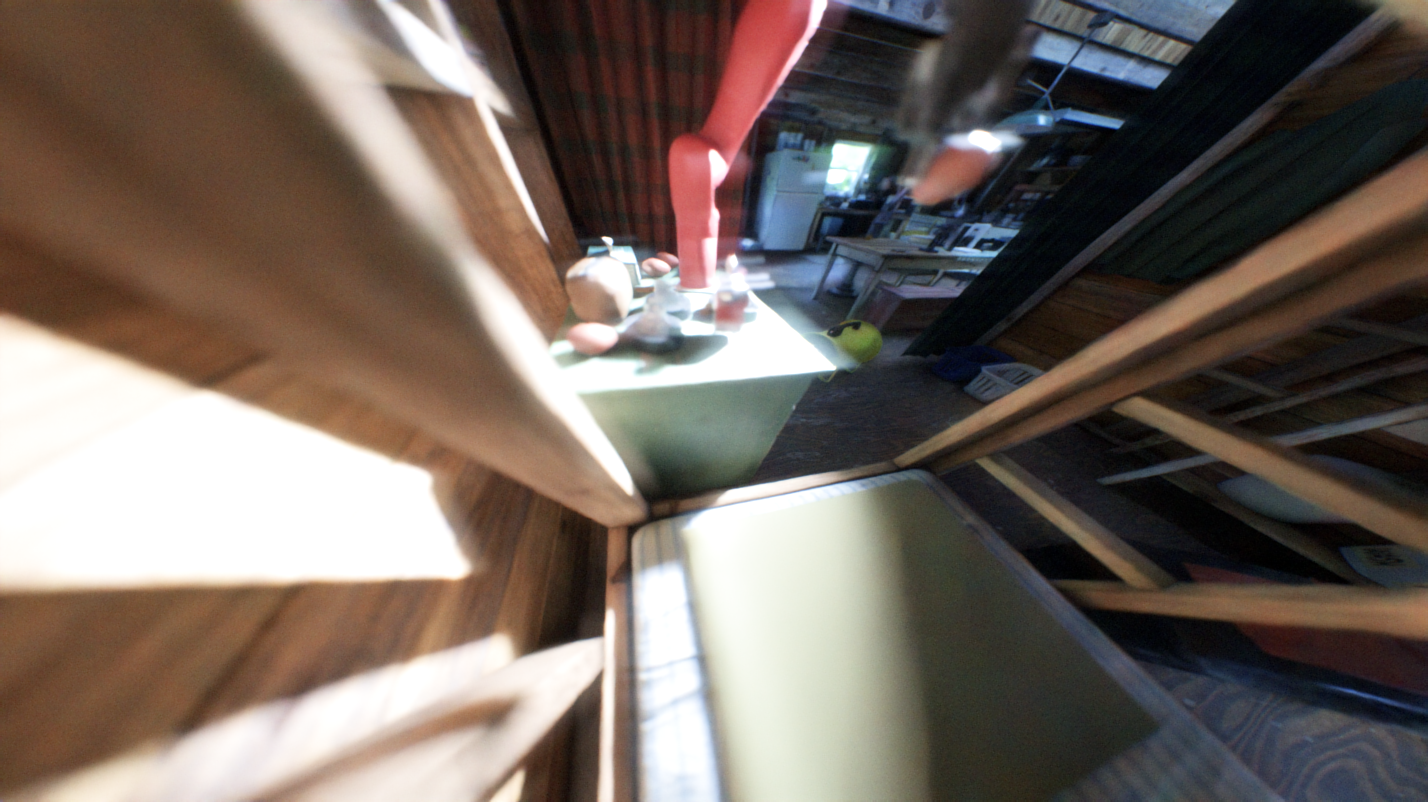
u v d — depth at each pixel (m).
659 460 0.644
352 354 0.122
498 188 0.425
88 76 0.057
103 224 0.074
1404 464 0.882
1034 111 1.653
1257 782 0.356
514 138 0.619
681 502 0.613
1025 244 1.250
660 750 0.313
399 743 0.189
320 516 0.234
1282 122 0.956
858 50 1.984
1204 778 0.322
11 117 0.059
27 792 0.120
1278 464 0.315
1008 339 1.801
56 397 0.141
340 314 0.107
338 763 0.181
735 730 0.326
